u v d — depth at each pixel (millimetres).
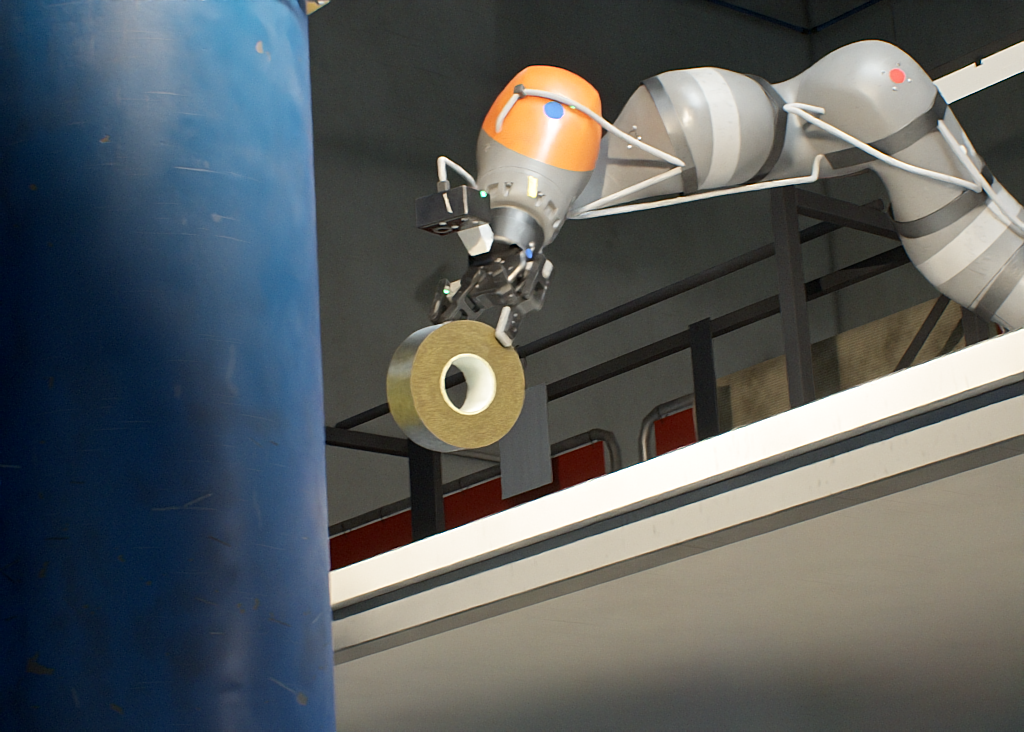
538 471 5494
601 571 1937
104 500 1445
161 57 1529
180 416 1466
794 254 4653
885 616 2356
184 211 1505
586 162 2820
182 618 1432
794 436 1780
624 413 10009
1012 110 10443
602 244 10177
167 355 1475
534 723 2801
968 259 2967
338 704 2613
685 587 2183
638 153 2895
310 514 1520
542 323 9846
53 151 1509
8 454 1468
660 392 10172
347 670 2442
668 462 1874
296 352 1538
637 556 1900
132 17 1532
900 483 1737
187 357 1479
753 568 2128
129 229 1493
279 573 1478
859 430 1739
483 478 6559
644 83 2901
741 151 2889
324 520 1545
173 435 1462
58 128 1513
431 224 2680
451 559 2051
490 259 2742
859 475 1742
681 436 6037
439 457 6201
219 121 1534
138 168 1504
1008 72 7247
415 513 5796
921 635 2456
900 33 10975
